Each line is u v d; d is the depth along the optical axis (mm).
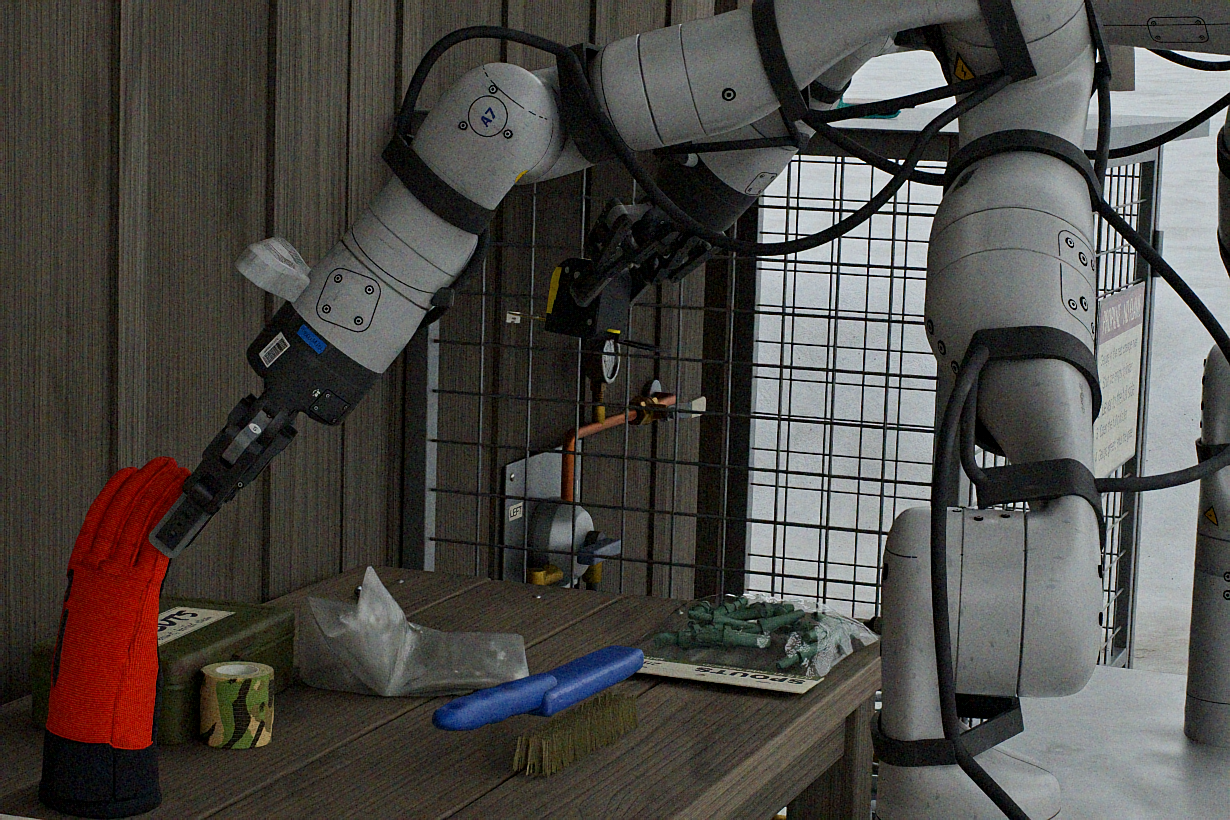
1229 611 2091
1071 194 1402
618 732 1826
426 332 2503
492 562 2775
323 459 2391
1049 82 1514
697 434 3405
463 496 2700
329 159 2355
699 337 3382
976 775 1228
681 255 2090
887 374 2354
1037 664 1237
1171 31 1820
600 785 1713
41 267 1929
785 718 1901
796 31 1511
